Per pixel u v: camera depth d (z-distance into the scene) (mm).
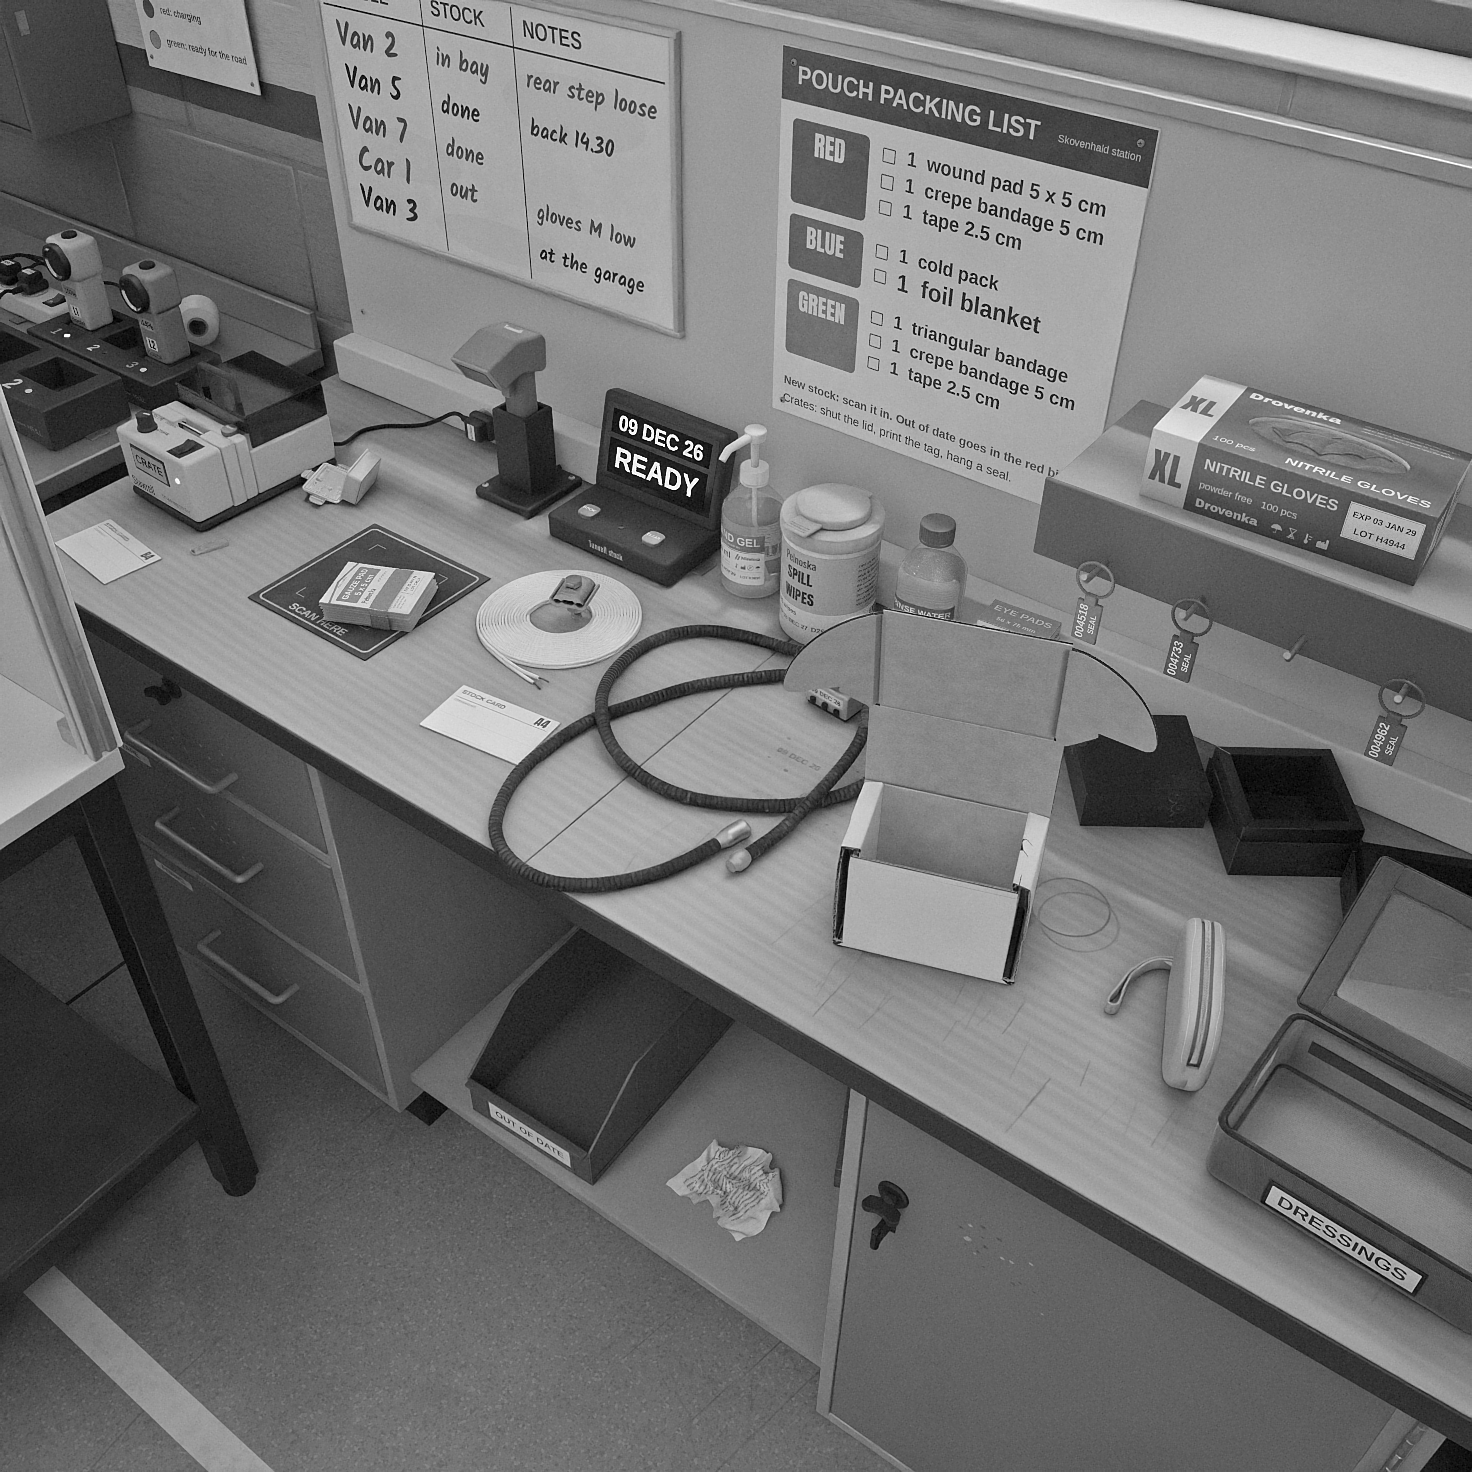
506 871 1382
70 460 1919
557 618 1665
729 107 1500
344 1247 1996
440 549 1768
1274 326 1279
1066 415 1451
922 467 1600
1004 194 1363
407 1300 1939
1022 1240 1271
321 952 1900
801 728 1524
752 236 1571
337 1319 1916
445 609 1675
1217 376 1337
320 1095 2185
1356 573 1174
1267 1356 1149
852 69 1388
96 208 2388
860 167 1440
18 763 1517
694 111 1528
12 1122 1863
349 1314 1921
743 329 1648
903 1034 1225
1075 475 1282
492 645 1613
